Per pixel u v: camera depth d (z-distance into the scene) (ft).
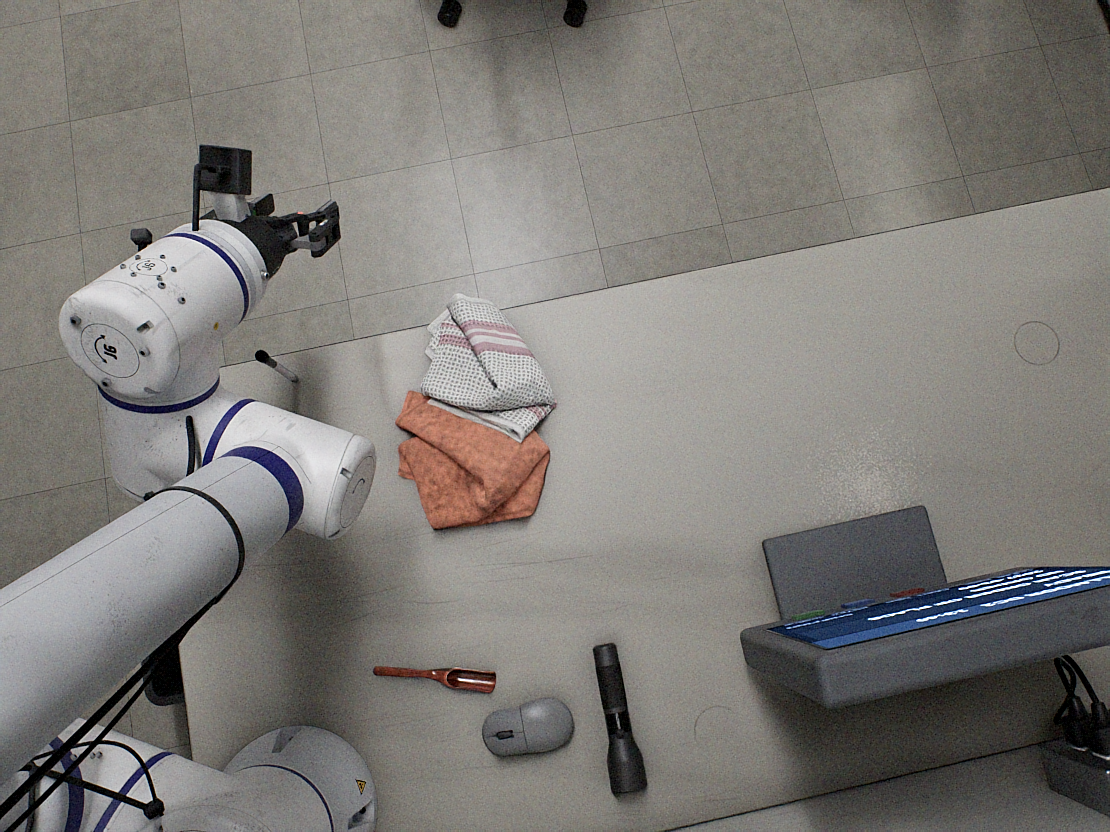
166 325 2.066
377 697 3.276
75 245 6.261
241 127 6.451
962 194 6.335
